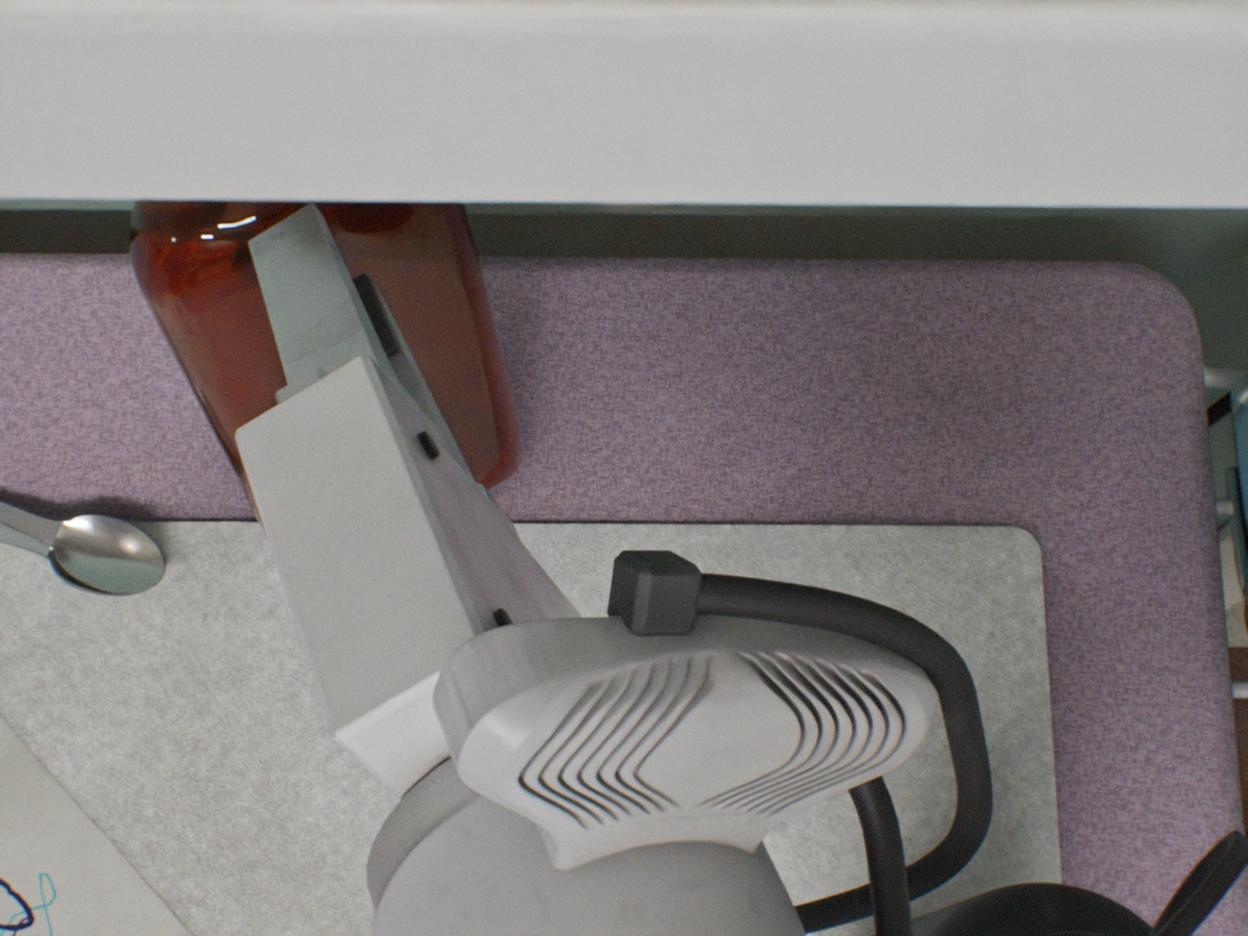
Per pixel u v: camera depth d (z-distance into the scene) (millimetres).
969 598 664
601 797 322
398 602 354
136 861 635
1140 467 681
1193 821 646
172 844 637
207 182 105
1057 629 664
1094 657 661
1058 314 696
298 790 642
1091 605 666
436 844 346
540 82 94
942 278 700
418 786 357
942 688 348
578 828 326
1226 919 637
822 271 700
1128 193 106
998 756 649
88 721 648
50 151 102
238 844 637
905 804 644
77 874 633
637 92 95
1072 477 679
